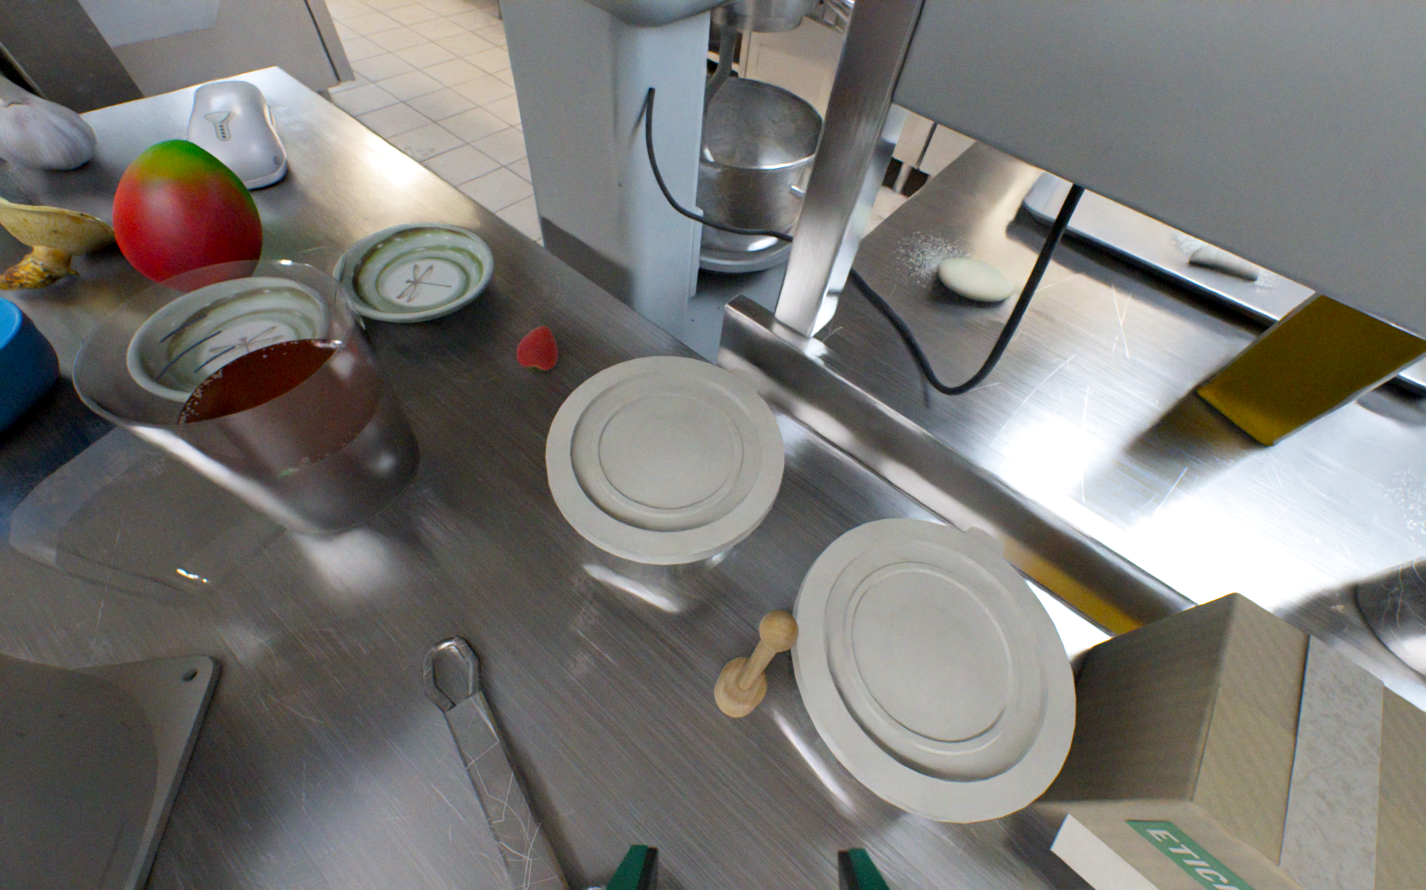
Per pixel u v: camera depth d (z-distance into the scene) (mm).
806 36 1999
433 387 337
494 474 308
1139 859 208
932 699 211
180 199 309
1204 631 218
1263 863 165
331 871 205
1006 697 214
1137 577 290
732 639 270
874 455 365
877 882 93
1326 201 172
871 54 231
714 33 2331
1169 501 387
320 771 222
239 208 330
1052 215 560
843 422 364
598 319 387
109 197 404
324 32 1823
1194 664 210
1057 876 229
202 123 407
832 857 224
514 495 302
